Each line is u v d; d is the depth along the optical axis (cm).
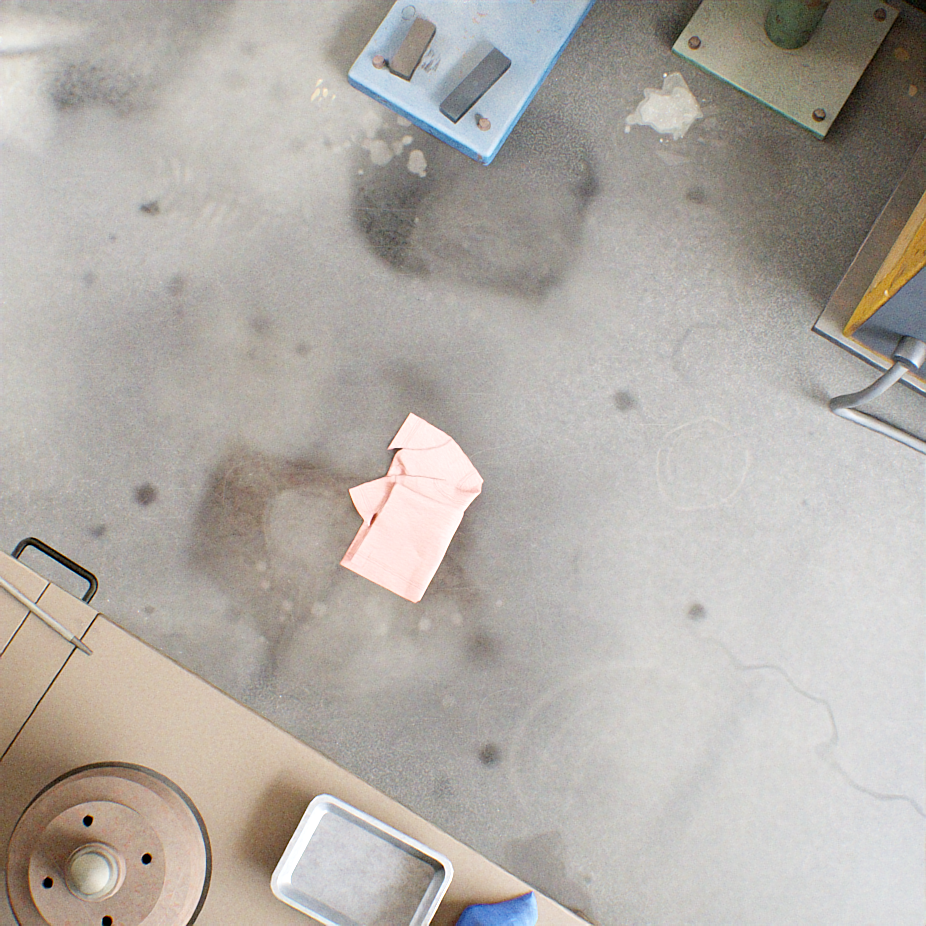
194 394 254.7
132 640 161.6
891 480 255.0
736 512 253.3
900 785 245.6
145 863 147.8
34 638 161.4
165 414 253.9
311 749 160.1
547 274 260.2
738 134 265.9
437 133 261.5
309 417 254.5
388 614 248.6
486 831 242.5
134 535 250.0
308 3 268.5
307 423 254.3
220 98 264.7
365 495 251.9
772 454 255.3
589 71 267.4
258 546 250.2
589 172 263.9
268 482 252.2
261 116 264.3
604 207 262.8
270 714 245.1
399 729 245.2
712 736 246.3
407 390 255.8
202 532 250.4
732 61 266.3
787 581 251.3
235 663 246.5
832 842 243.6
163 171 261.9
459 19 263.3
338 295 258.6
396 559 249.8
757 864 242.6
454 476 252.9
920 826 244.4
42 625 161.6
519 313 258.8
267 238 260.2
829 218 263.5
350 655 247.2
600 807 243.7
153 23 267.0
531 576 250.4
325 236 260.5
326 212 261.3
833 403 247.3
